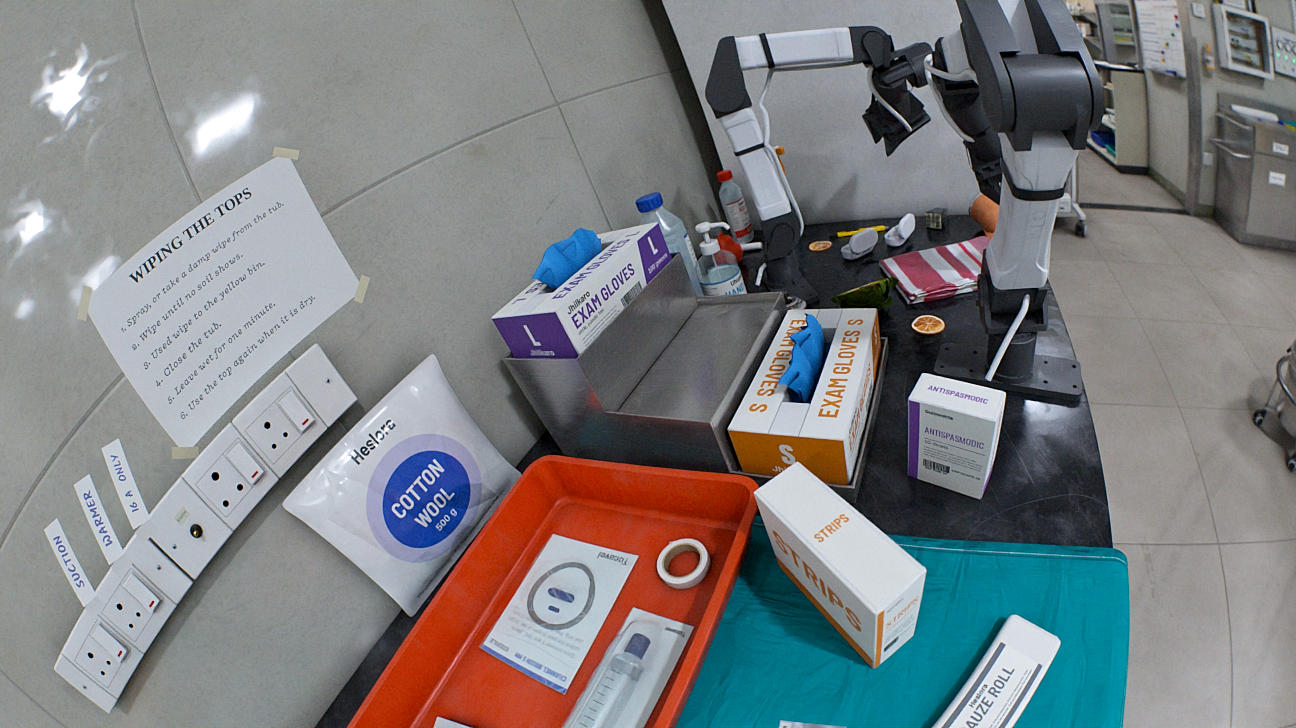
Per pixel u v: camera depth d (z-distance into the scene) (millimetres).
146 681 200
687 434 494
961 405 348
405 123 499
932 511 395
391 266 515
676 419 485
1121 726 162
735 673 343
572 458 555
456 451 550
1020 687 223
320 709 391
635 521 521
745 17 796
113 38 129
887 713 268
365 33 415
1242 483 645
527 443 721
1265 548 466
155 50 187
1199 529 680
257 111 328
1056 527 317
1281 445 580
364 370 493
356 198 461
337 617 441
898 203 931
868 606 243
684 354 609
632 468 504
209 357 327
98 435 210
